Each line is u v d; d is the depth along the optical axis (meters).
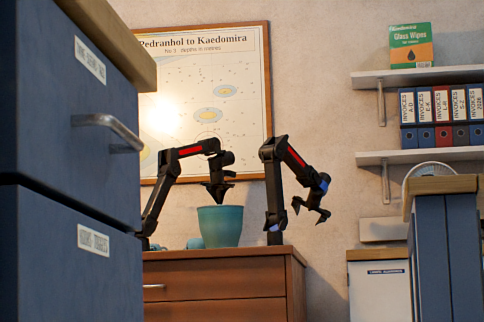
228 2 5.369
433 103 4.951
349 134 5.211
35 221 0.998
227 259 4.405
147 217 4.648
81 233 1.149
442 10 5.245
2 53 0.979
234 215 4.489
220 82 5.293
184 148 4.826
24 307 0.954
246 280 4.385
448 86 4.954
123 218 1.344
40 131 1.028
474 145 4.903
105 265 1.244
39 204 1.013
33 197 0.996
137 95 1.463
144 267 4.438
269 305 4.361
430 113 4.948
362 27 5.277
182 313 4.395
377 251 4.652
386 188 5.097
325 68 5.269
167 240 5.237
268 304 4.362
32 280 0.980
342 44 5.276
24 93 0.986
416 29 5.016
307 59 5.285
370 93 5.227
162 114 5.303
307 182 4.772
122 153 1.290
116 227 1.389
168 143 5.280
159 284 4.422
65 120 1.113
